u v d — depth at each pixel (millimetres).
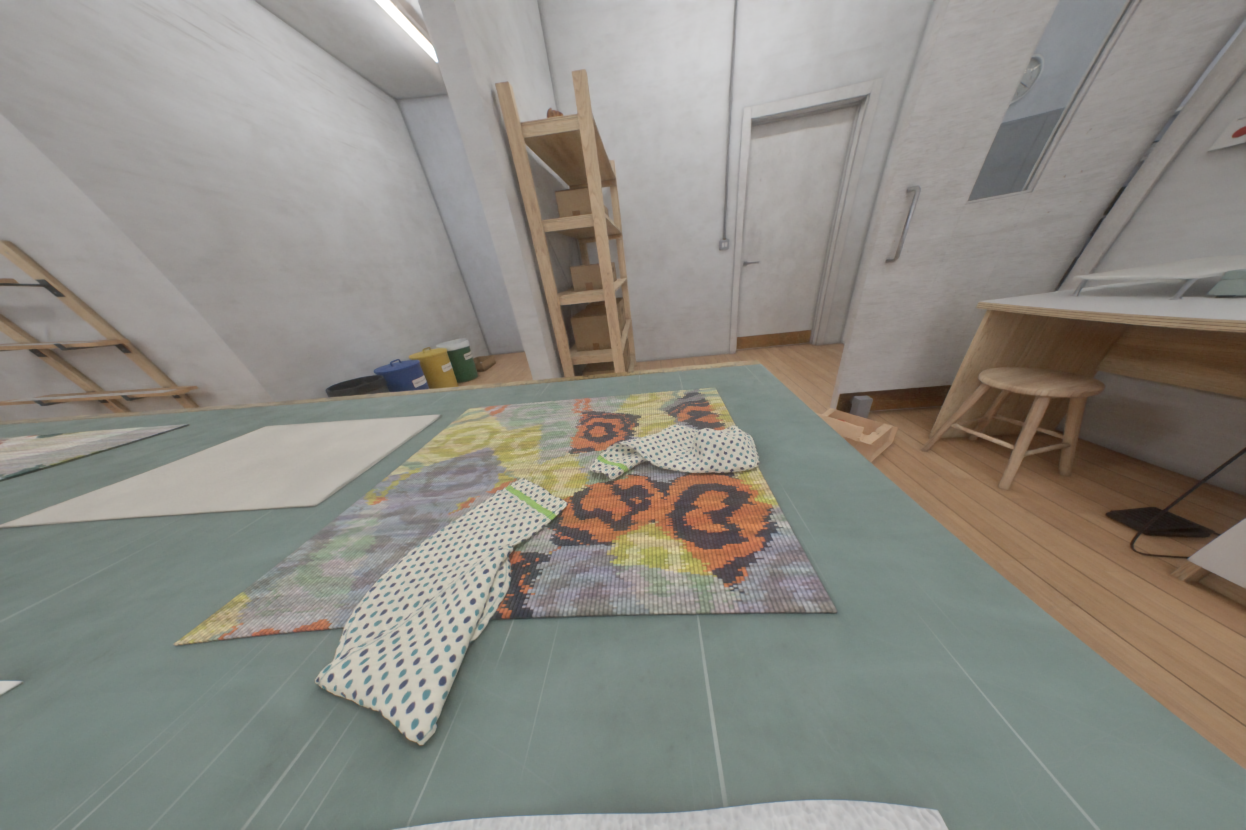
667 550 235
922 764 137
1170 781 136
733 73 2435
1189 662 867
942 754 139
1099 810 129
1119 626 929
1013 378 1350
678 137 2628
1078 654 167
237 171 2070
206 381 2041
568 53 2430
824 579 206
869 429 1792
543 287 1893
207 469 439
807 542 232
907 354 1847
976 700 153
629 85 2495
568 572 227
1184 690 824
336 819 143
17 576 307
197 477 422
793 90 2484
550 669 177
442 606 206
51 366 2004
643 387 546
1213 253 1303
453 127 3478
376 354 2830
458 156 3594
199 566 284
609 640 186
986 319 1423
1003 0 1234
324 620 218
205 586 263
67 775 176
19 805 171
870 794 131
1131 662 864
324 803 147
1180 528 1135
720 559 224
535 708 163
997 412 1549
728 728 149
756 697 157
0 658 239
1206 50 1311
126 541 328
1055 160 1433
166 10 1947
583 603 205
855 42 2373
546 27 2377
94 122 1656
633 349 3371
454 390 644
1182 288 1081
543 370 1918
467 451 404
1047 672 161
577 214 1839
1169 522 1153
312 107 2559
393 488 347
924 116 1364
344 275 2617
